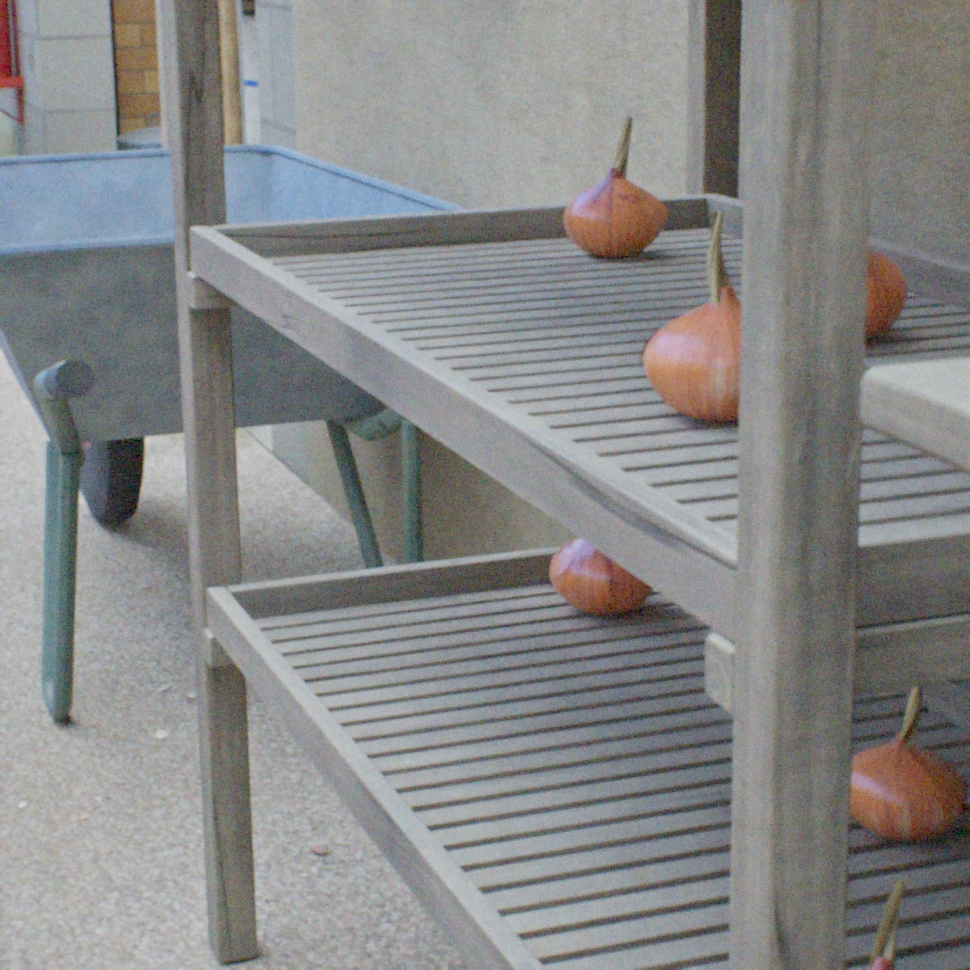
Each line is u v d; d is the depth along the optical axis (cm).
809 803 95.9
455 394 130.5
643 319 166.3
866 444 129.2
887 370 82.6
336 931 220.2
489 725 176.5
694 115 210.7
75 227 331.3
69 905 226.7
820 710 94.9
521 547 285.2
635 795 163.4
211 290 193.7
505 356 153.3
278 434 399.0
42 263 254.7
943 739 172.5
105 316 262.1
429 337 160.7
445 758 170.0
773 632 93.4
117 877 232.8
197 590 204.1
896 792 150.8
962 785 153.5
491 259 192.9
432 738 174.0
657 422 134.1
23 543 352.0
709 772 166.7
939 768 152.6
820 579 93.3
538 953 138.9
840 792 96.3
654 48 231.9
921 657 100.9
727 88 209.1
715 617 99.6
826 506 92.5
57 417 240.4
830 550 93.1
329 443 367.3
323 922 222.2
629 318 166.1
